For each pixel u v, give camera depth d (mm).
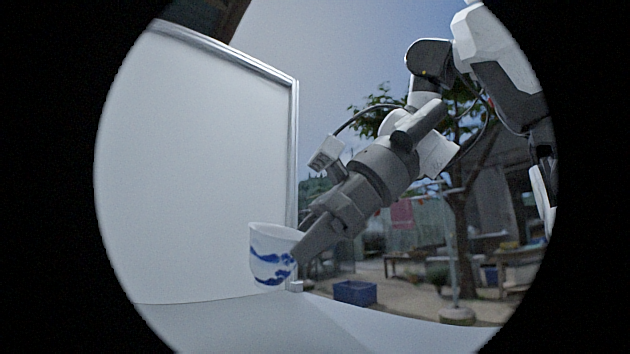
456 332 255
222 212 543
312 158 275
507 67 330
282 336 291
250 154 642
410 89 550
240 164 612
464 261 2386
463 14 372
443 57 454
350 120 317
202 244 489
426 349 225
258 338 281
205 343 248
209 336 273
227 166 583
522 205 7066
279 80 788
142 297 367
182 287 432
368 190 245
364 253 8142
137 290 365
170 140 495
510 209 4076
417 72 506
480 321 1537
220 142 586
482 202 4569
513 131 452
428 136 296
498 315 1538
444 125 3328
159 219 439
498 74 352
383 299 2631
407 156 269
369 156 270
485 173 4618
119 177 399
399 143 273
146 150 452
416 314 1987
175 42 551
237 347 248
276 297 515
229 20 1266
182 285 433
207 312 380
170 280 420
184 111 535
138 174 429
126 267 364
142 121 457
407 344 246
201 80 588
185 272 446
